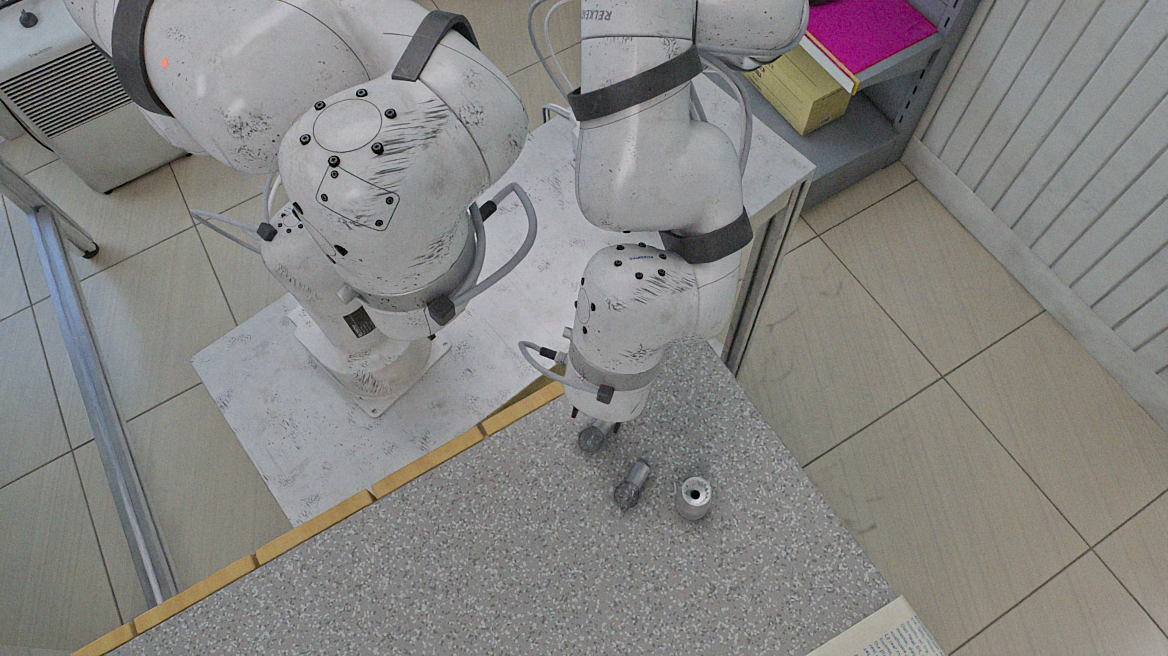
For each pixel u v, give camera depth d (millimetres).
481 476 707
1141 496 1590
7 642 1564
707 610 646
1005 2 1491
